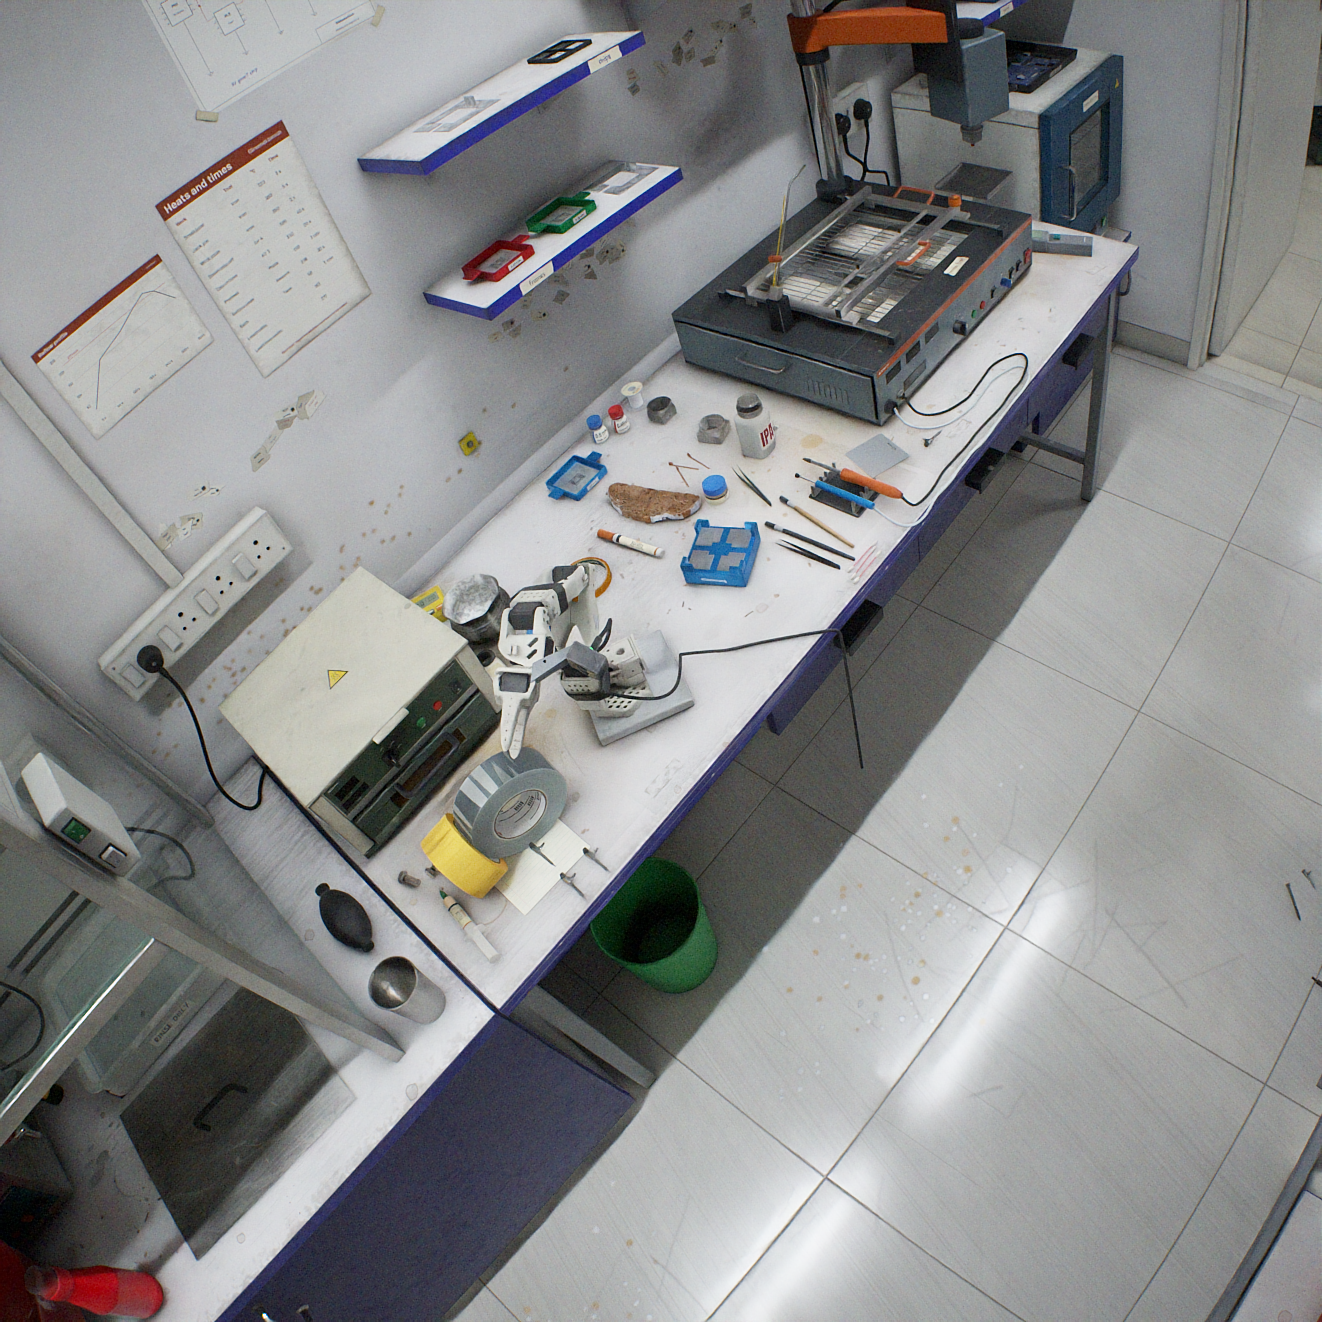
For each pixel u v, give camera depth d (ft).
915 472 4.777
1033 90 5.722
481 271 4.216
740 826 6.632
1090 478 7.318
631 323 5.551
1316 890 5.196
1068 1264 4.402
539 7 3.994
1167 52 5.984
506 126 4.235
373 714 3.938
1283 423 7.514
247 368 3.855
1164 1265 4.232
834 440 5.073
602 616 4.723
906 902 5.973
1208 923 5.313
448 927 3.891
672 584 4.731
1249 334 8.309
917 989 5.617
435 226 4.236
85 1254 3.279
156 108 2.973
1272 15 5.559
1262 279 8.455
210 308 3.585
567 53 3.890
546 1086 4.400
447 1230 4.322
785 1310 4.658
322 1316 3.764
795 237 5.709
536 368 5.160
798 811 6.577
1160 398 8.064
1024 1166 4.806
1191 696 6.261
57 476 3.380
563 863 3.936
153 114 2.977
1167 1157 4.586
